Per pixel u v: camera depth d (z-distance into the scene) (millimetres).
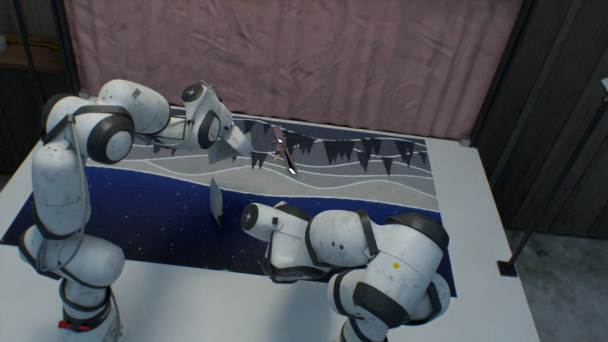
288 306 1537
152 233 1695
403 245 870
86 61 2149
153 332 1422
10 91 2626
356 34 2003
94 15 2009
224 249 1676
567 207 2975
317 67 2108
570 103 2516
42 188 1019
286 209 1227
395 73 2107
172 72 2178
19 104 2678
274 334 1459
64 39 2037
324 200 1908
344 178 2017
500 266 1736
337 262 936
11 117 2738
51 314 1427
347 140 2212
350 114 2263
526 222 3083
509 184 2887
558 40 2292
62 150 1024
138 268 1582
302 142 2166
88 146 1010
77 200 1063
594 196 2918
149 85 2226
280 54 2091
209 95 1412
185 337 1421
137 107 1116
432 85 2137
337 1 1918
